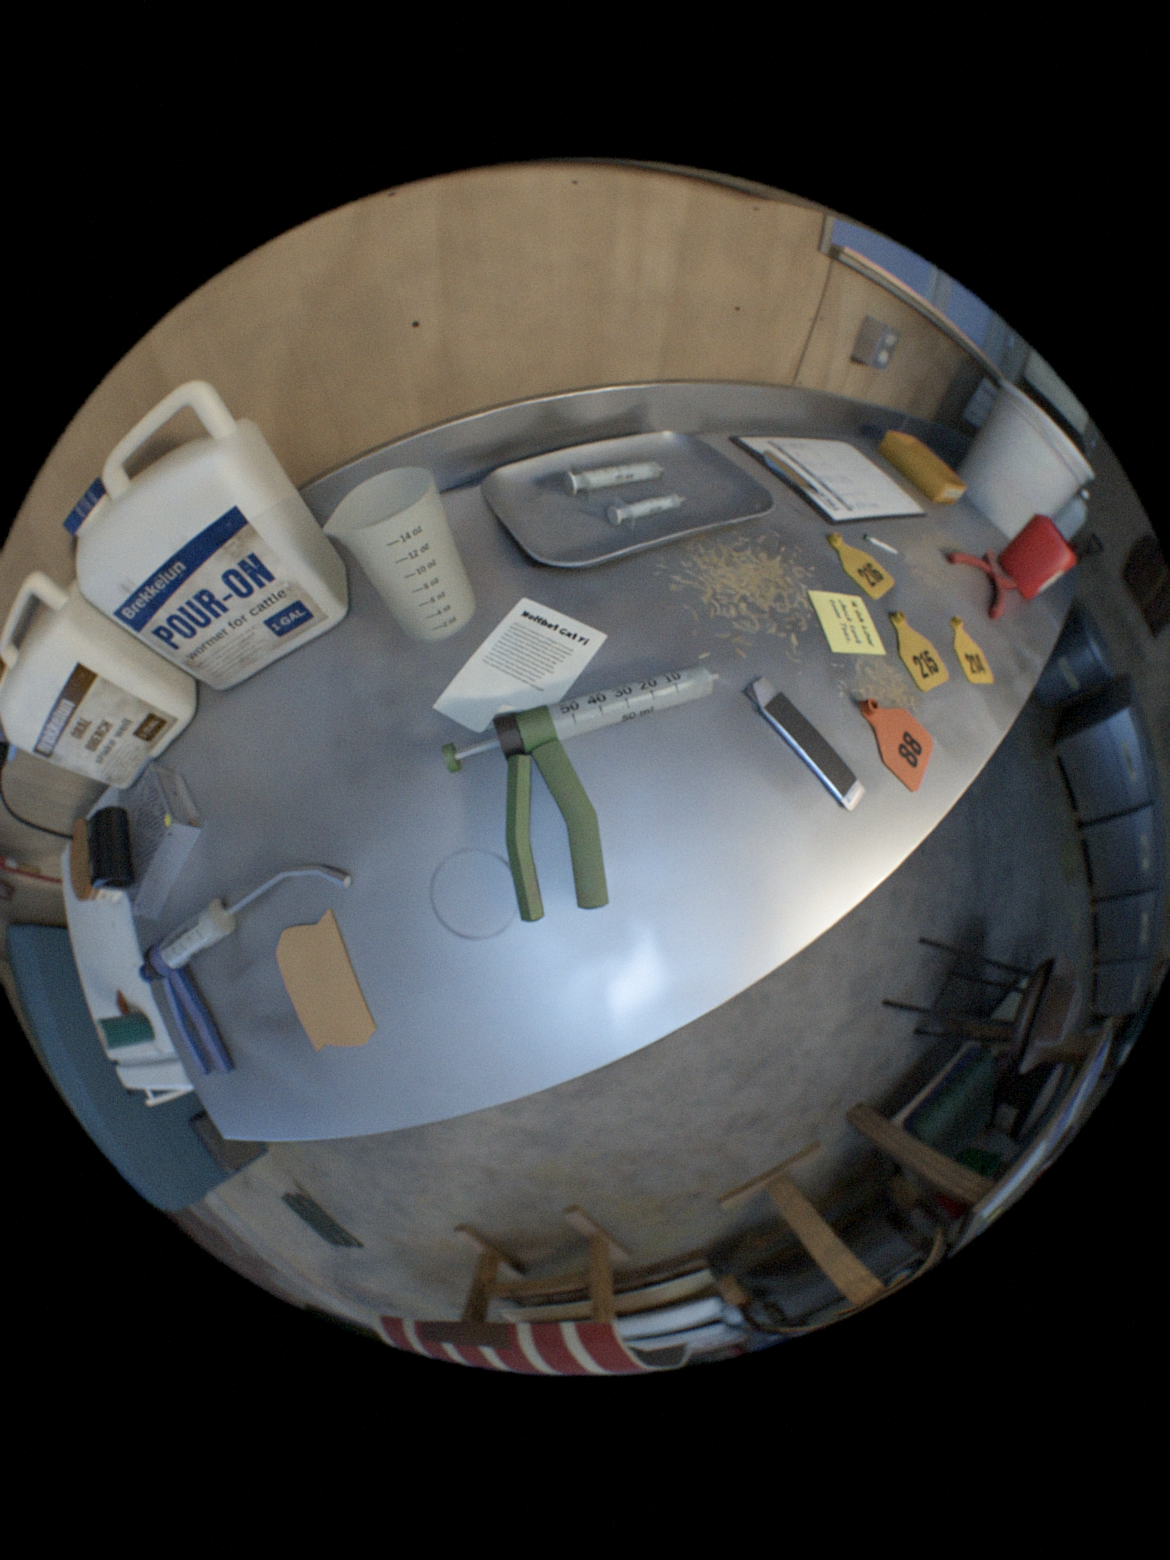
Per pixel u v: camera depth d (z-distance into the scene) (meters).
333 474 0.279
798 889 0.258
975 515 0.447
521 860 0.244
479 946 0.248
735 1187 0.779
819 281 0.153
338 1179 0.738
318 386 0.190
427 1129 0.867
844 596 0.334
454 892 0.258
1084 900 0.972
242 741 0.289
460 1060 0.222
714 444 0.416
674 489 0.369
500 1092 0.216
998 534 0.440
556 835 0.270
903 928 1.051
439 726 0.292
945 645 0.327
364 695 0.300
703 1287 0.430
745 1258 0.601
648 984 0.241
